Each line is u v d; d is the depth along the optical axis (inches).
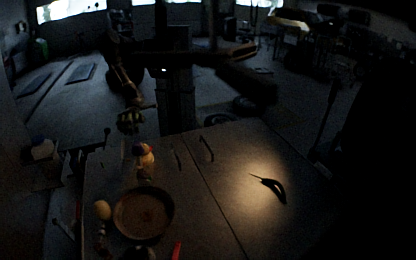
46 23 222.64
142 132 90.20
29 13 199.71
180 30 41.28
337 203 24.34
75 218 40.93
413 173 2.79
